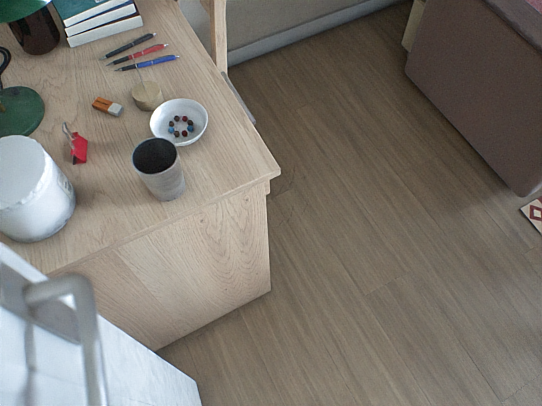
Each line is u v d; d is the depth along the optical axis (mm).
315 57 1971
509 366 1314
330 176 1658
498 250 1504
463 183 1638
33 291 382
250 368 1322
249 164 800
